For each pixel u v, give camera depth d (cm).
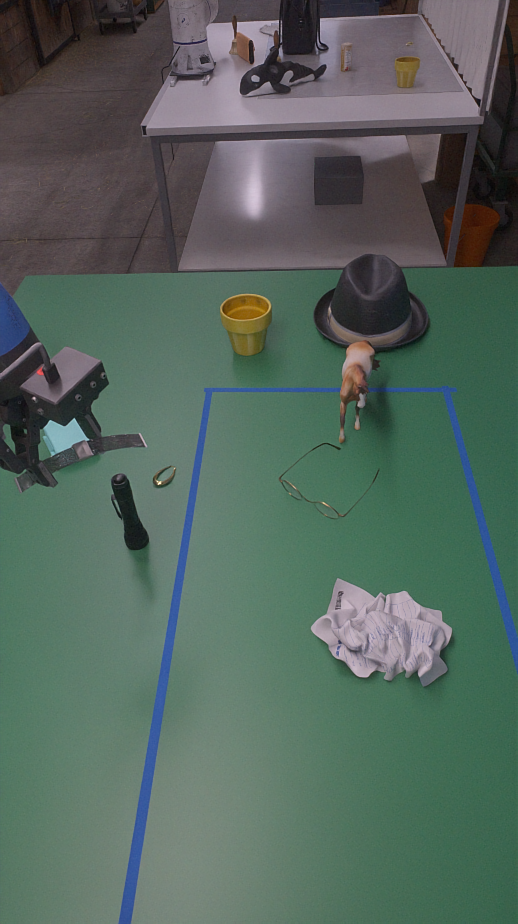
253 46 303.8
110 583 92.4
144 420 118.0
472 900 63.2
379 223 313.6
